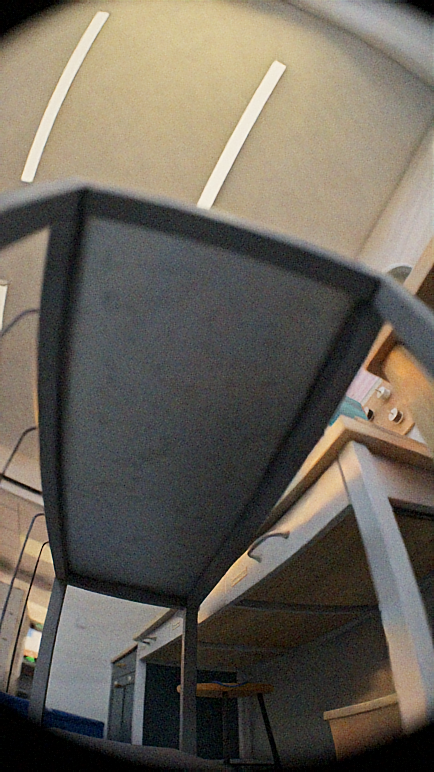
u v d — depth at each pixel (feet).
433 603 2.503
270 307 1.347
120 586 2.602
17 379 8.214
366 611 2.827
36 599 15.984
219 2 3.948
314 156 5.777
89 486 1.879
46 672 1.670
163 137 5.539
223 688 2.525
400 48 3.901
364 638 3.007
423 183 5.110
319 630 3.206
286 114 5.339
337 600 2.663
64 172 5.733
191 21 4.195
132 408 1.584
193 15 4.114
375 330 1.287
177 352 1.440
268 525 2.403
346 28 4.119
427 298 1.723
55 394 1.417
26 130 5.126
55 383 1.386
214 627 2.961
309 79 4.921
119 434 1.666
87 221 1.147
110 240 1.191
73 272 1.221
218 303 1.335
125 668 4.788
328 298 1.329
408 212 5.389
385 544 1.373
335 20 3.979
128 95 5.017
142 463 1.771
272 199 6.244
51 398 1.423
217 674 4.498
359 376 5.384
